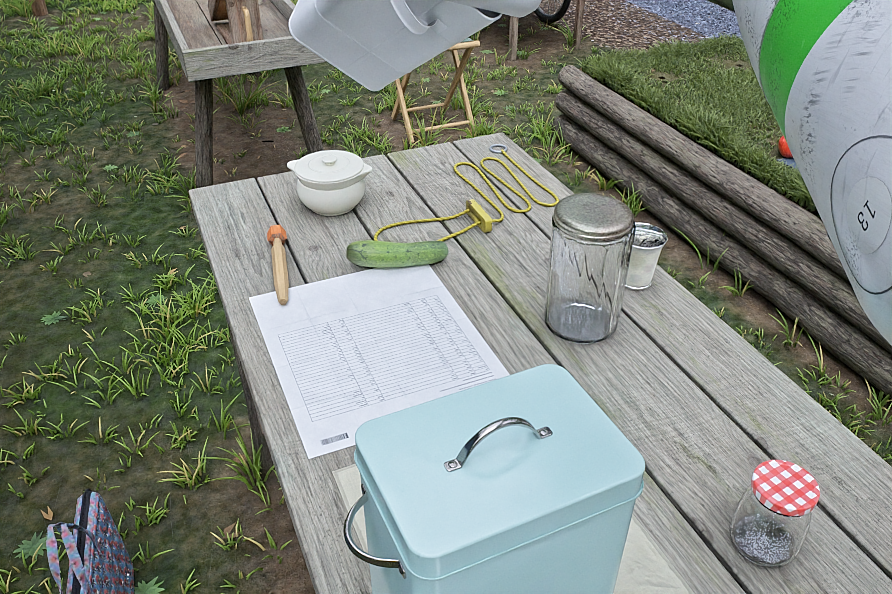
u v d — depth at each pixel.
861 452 0.943
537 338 1.136
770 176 2.349
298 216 1.410
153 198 2.973
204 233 1.360
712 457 0.937
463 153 1.632
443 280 1.244
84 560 1.344
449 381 1.047
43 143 3.385
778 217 2.266
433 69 4.148
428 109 3.695
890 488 0.897
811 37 0.262
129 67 4.180
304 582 1.619
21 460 1.886
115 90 3.905
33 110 3.696
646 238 1.226
